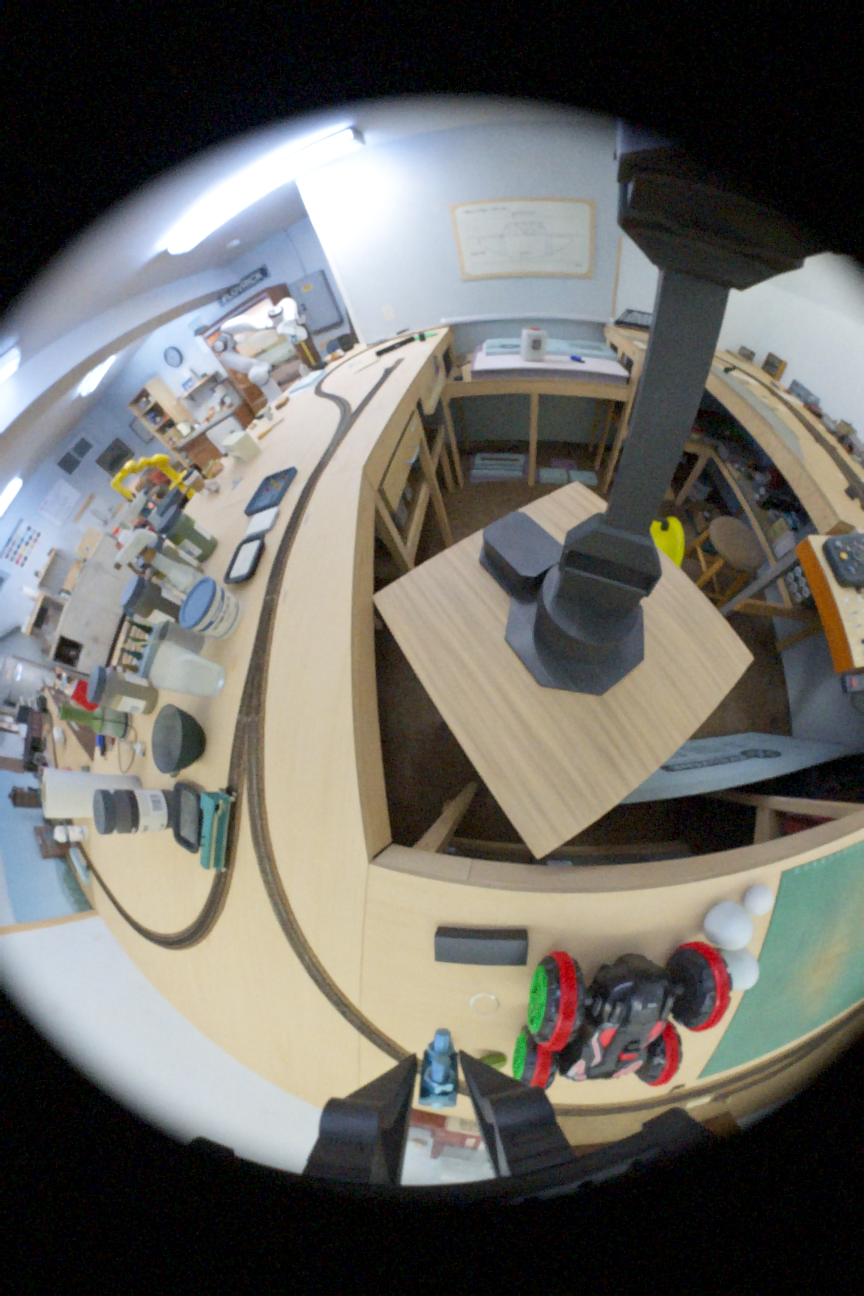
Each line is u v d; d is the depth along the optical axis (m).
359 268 0.726
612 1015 0.114
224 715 0.400
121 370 1.088
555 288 0.800
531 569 0.361
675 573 0.378
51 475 1.109
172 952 0.241
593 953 0.206
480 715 0.364
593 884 0.259
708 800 0.988
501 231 0.507
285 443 0.718
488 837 1.157
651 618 0.363
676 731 0.307
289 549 0.493
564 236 0.471
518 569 0.364
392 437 0.672
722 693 0.306
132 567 0.320
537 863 0.913
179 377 1.583
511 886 0.268
